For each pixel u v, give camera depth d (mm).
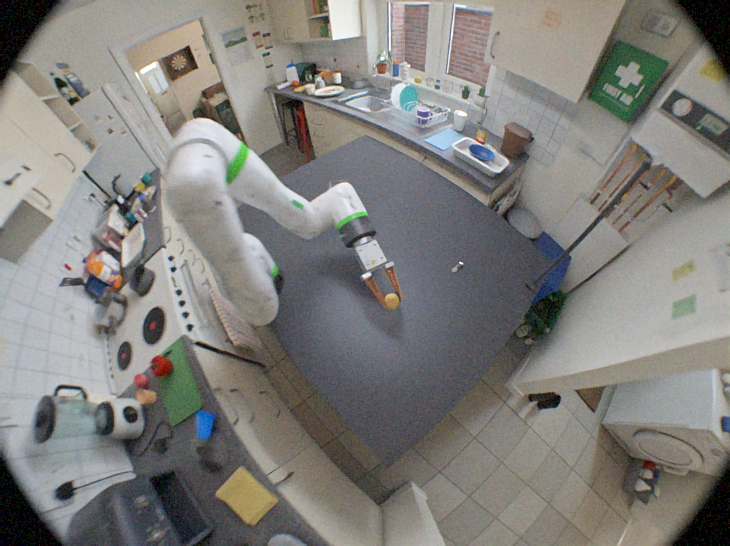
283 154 2730
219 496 396
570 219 1090
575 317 1074
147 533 183
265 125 2527
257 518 383
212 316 1106
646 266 581
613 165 713
